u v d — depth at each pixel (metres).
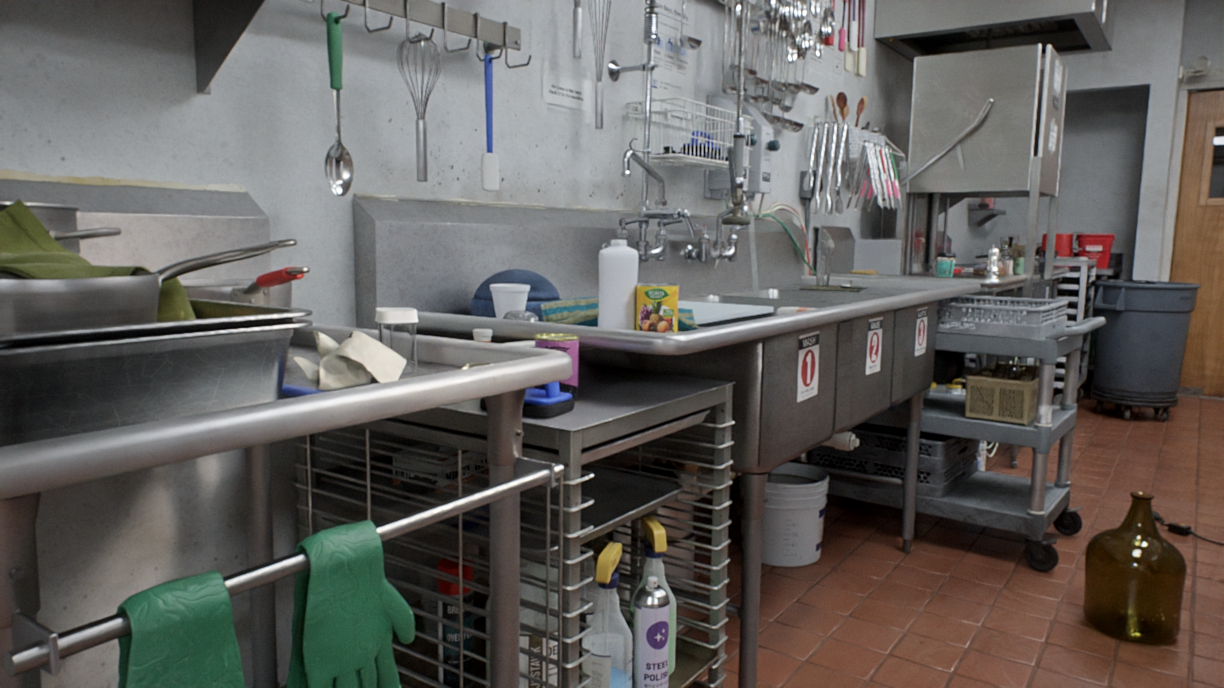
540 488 1.336
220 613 0.726
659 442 1.923
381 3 1.684
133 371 0.748
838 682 2.092
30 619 0.654
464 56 2.004
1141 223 5.686
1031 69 3.878
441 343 1.272
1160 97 5.564
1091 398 5.915
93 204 1.317
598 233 2.385
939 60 4.095
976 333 2.849
